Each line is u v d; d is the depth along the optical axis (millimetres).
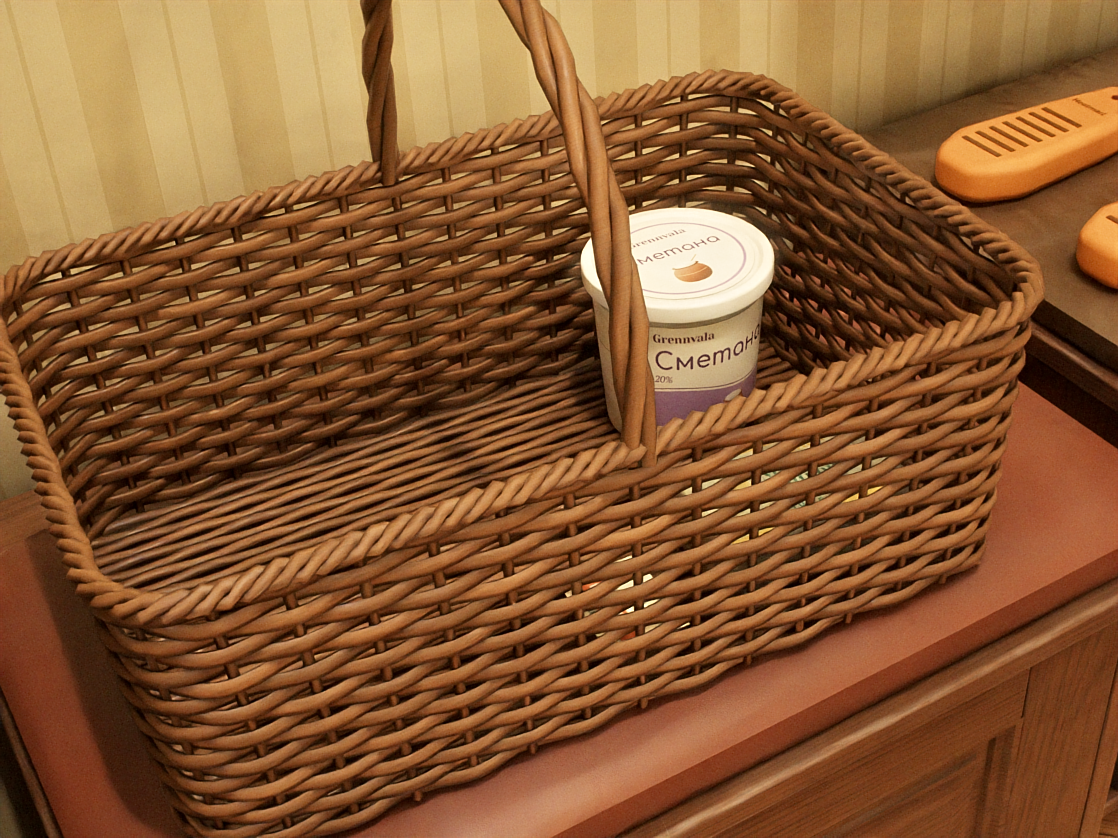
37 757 690
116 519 798
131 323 743
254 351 934
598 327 785
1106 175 984
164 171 847
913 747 782
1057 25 1138
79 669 714
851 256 777
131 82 812
